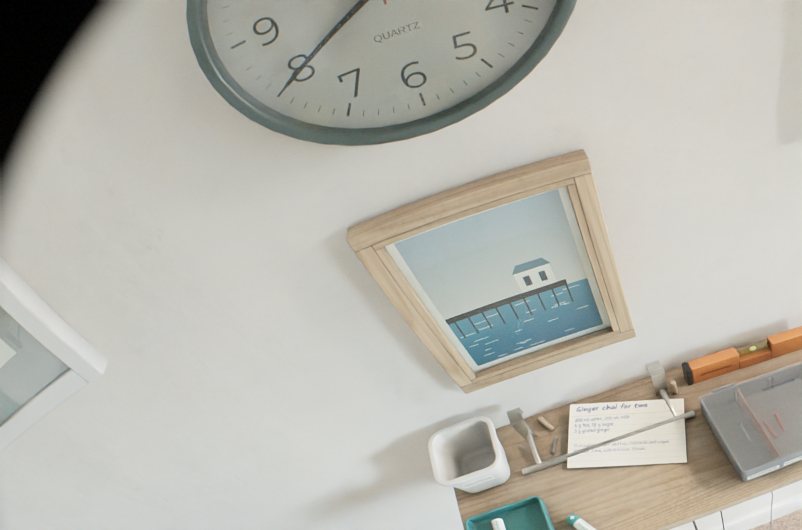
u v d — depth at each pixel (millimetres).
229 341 395
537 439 715
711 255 621
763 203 581
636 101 412
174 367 373
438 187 398
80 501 386
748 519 1569
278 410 500
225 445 490
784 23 391
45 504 341
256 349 422
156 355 349
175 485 484
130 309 297
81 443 341
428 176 384
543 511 633
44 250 193
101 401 332
